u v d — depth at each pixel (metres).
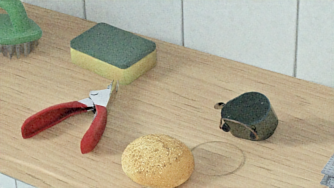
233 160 1.068
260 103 1.068
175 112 1.154
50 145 1.126
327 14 1.125
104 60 1.217
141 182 1.036
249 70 1.213
